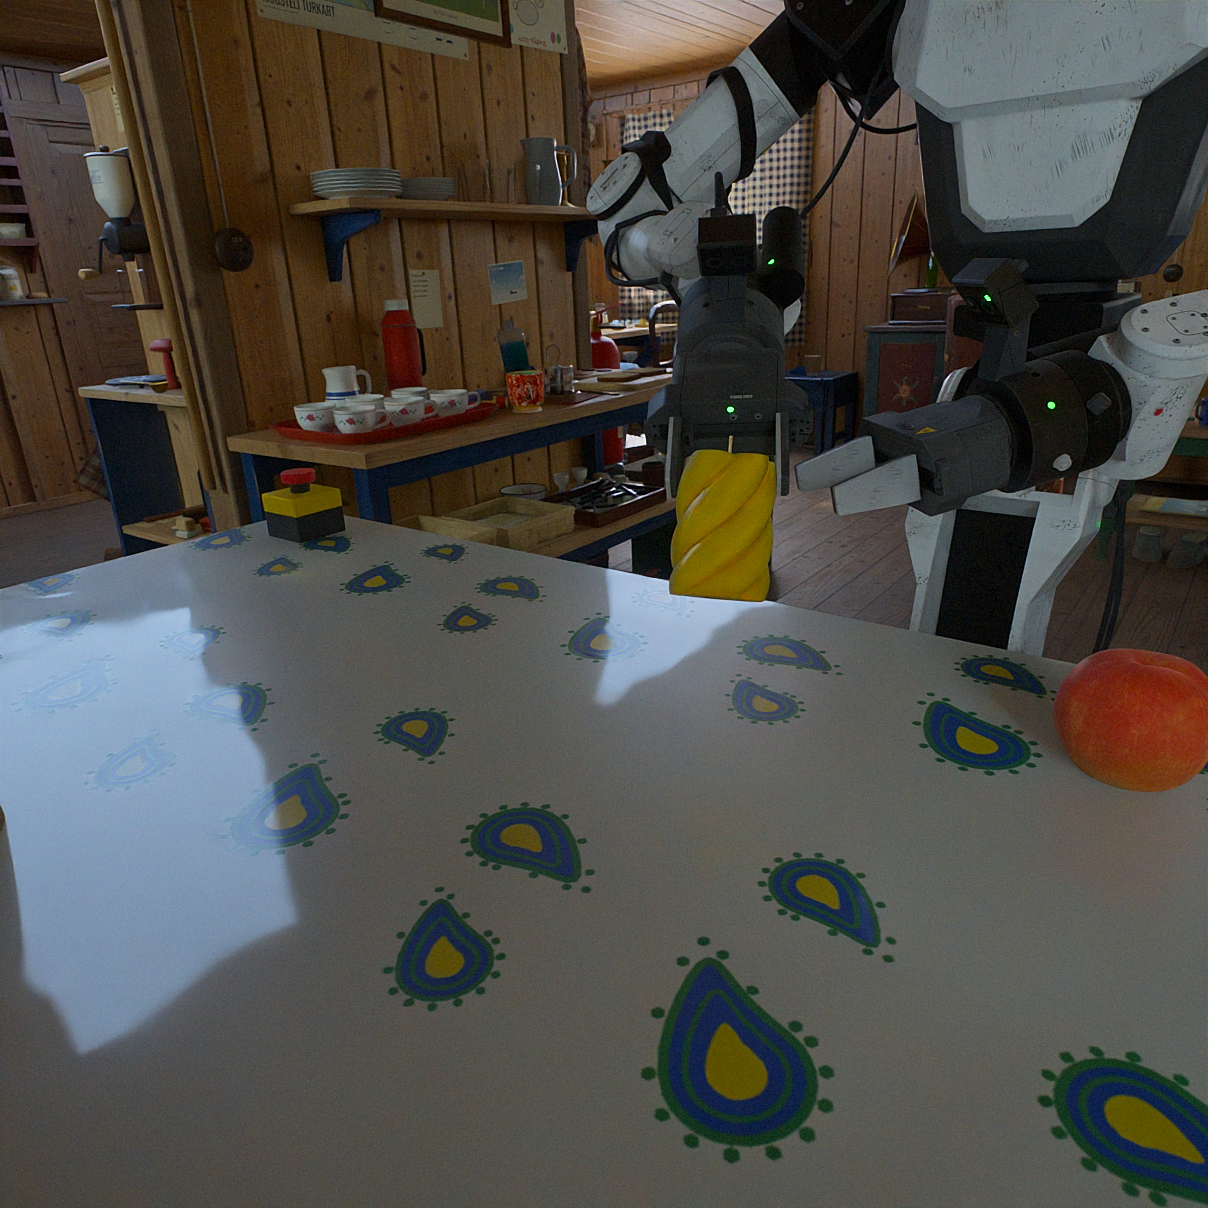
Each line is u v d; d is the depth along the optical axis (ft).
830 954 1.303
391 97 6.807
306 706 2.149
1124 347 2.018
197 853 1.606
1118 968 1.254
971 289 1.973
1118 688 1.579
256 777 1.847
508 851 1.571
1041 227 2.516
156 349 6.683
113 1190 1.008
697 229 2.051
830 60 2.837
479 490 8.310
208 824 1.692
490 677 2.258
